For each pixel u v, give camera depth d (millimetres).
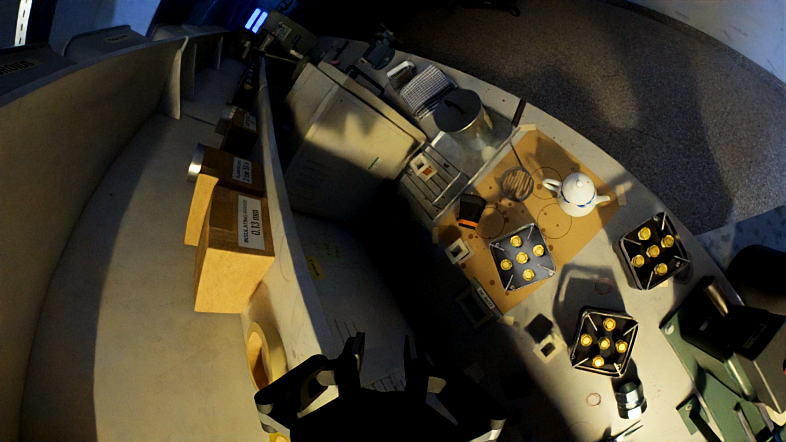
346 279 621
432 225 666
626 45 848
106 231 222
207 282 237
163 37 432
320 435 73
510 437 374
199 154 353
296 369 118
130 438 88
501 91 590
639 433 186
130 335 176
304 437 70
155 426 123
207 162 289
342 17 4388
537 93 1322
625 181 349
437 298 607
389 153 689
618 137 936
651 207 302
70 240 153
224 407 211
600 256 368
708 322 141
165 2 908
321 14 6096
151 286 248
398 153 705
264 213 299
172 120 540
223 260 224
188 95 666
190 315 274
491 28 1647
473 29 1784
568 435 292
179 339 234
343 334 468
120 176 296
